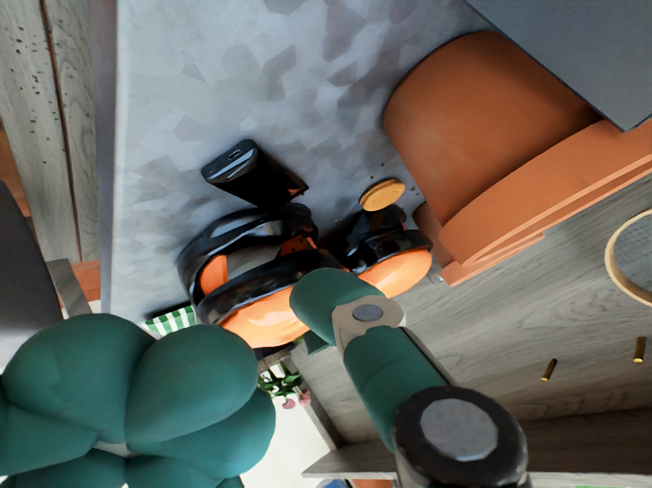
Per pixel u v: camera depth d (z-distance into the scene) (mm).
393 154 286
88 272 1749
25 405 55
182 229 239
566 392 637
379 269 342
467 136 173
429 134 190
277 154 212
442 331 795
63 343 57
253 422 70
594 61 129
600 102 134
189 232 247
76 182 934
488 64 176
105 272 268
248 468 70
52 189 919
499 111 166
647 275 484
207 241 250
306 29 144
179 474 65
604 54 126
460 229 182
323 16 142
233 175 192
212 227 247
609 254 478
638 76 122
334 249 448
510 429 51
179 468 66
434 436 51
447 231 193
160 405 57
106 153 167
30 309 586
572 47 133
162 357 59
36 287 623
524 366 679
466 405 55
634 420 539
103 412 59
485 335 720
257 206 259
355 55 169
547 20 135
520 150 158
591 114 152
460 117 176
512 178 154
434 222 440
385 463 869
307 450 1587
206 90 148
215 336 64
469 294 719
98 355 57
